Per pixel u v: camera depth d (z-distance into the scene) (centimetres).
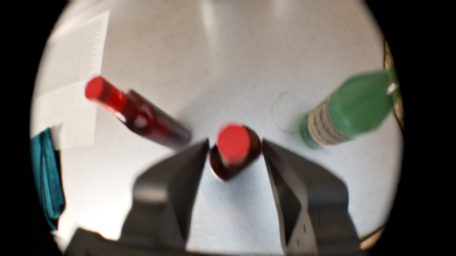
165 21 34.2
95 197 28.9
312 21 29.9
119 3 37.6
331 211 6.5
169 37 33.2
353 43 28.0
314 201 6.5
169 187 7.5
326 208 6.5
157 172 8.1
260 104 28.2
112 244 6.1
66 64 36.4
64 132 32.6
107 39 35.7
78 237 6.2
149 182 7.5
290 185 8.4
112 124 31.2
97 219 28.1
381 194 22.8
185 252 6.2
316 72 27.9
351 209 23.2
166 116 19.6
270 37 30.3
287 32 30.0
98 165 30.0
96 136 31.2
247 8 32.1
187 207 10.5
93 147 30.9
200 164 12.7
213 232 25.4
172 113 29.9
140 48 33.7
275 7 31.4
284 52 29.4
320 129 20.0
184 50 32.1
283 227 9.5
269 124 27.3
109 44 35.2
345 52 27.9
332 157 25.1
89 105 32.8
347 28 28.7
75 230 6.5
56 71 36.7
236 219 25.3
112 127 31.1
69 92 34.5
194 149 11.5
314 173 7.6
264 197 25.4
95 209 28.5
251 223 24.9
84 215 28.6
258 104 28.2
